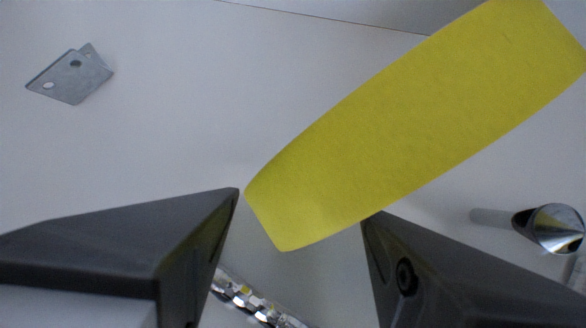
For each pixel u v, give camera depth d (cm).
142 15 19.1
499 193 16.5
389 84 5.3
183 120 18.1
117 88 18.6
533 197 16.4
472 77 5.2
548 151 16.6
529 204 16.3
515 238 16.1
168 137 18.0
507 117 5.0
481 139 5.0
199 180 17.6
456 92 5.1
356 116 5.6
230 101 18.1
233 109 18.0
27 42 19.4
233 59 18.4
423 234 6.9
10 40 19.5
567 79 5.4
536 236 10.9
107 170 18.0
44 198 18.0
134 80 18.6
